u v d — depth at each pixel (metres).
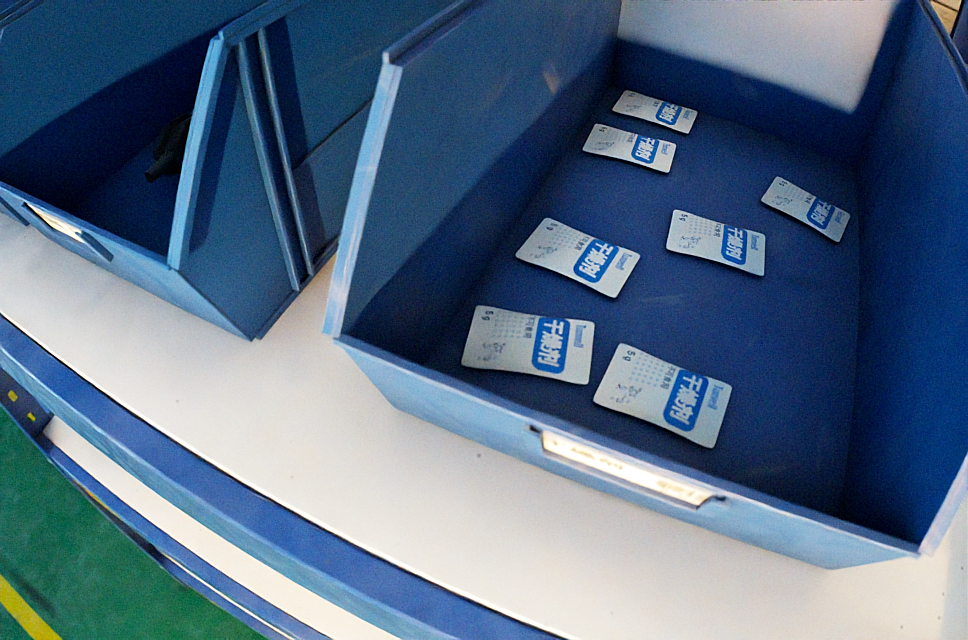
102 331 0.298
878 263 0.298
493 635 0.212
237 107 0.229
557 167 0.385
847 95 0.374
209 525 0.274
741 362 0.290
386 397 0.259
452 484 0.252
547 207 0.359
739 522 0.203
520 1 0.244
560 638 0.214
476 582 0.225
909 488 0.177
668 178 0.382
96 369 0.282
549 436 0.191
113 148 0.376
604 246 0.331
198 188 0.219
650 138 0.403
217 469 0.253
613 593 0.223
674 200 0.368
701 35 0.397
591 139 0.401
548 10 0.278
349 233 0.196
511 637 0.212
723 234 0.340
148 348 0.292
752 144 0.415
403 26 0.319
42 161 0.321
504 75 0.257
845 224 0.357
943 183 0.221
